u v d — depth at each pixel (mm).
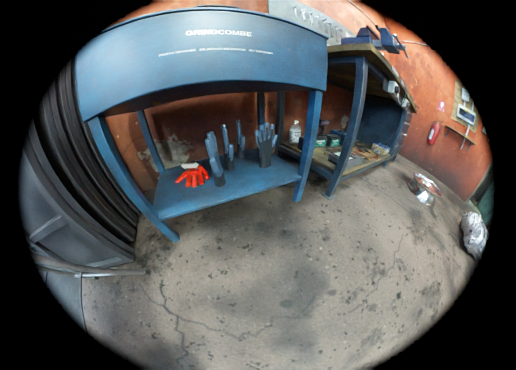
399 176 969
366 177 942
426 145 1005
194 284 377
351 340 129
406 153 1430
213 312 289
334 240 525
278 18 106
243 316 284
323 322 234
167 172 688
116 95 131
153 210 398
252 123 897
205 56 164
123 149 586
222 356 129
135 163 687
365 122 1147
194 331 208
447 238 287
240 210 701
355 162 704
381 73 273
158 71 147
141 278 347
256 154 825
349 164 679
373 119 1034
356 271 381
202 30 104
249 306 318
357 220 602
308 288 363
